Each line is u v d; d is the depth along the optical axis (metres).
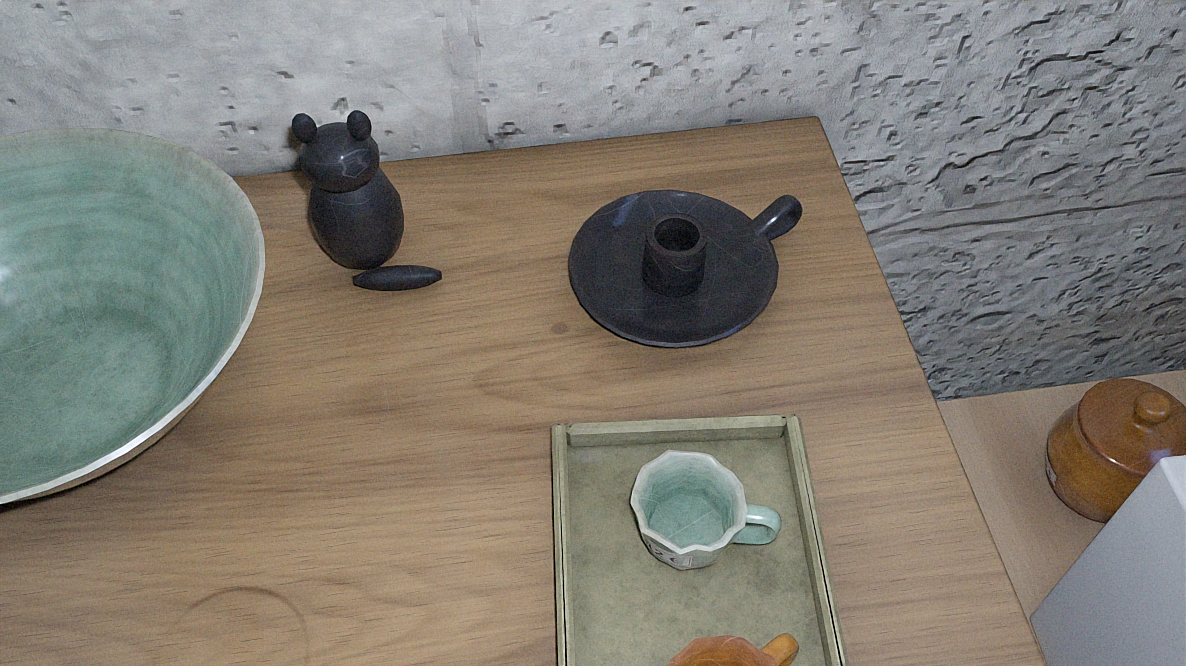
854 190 0.752
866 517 0.511
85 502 0.514
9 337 0.555
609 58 0.626
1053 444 0.722
